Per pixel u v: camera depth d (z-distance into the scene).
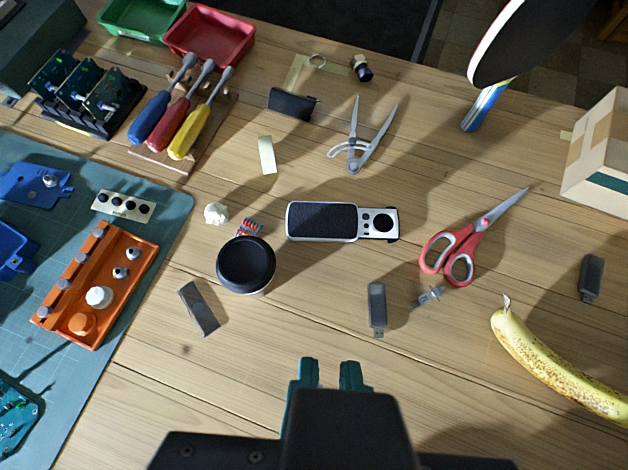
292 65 0.614
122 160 0.544
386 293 0.469
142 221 0.503
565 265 0.484
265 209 0.514
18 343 0.443
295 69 0.610
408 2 1.959
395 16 1.920
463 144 0.556
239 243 0.383
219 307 0.462
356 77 0.605
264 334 0.450
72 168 0.536
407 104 0.584
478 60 0.404
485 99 0.499
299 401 0.097
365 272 0.480
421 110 0.580
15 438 0.403
